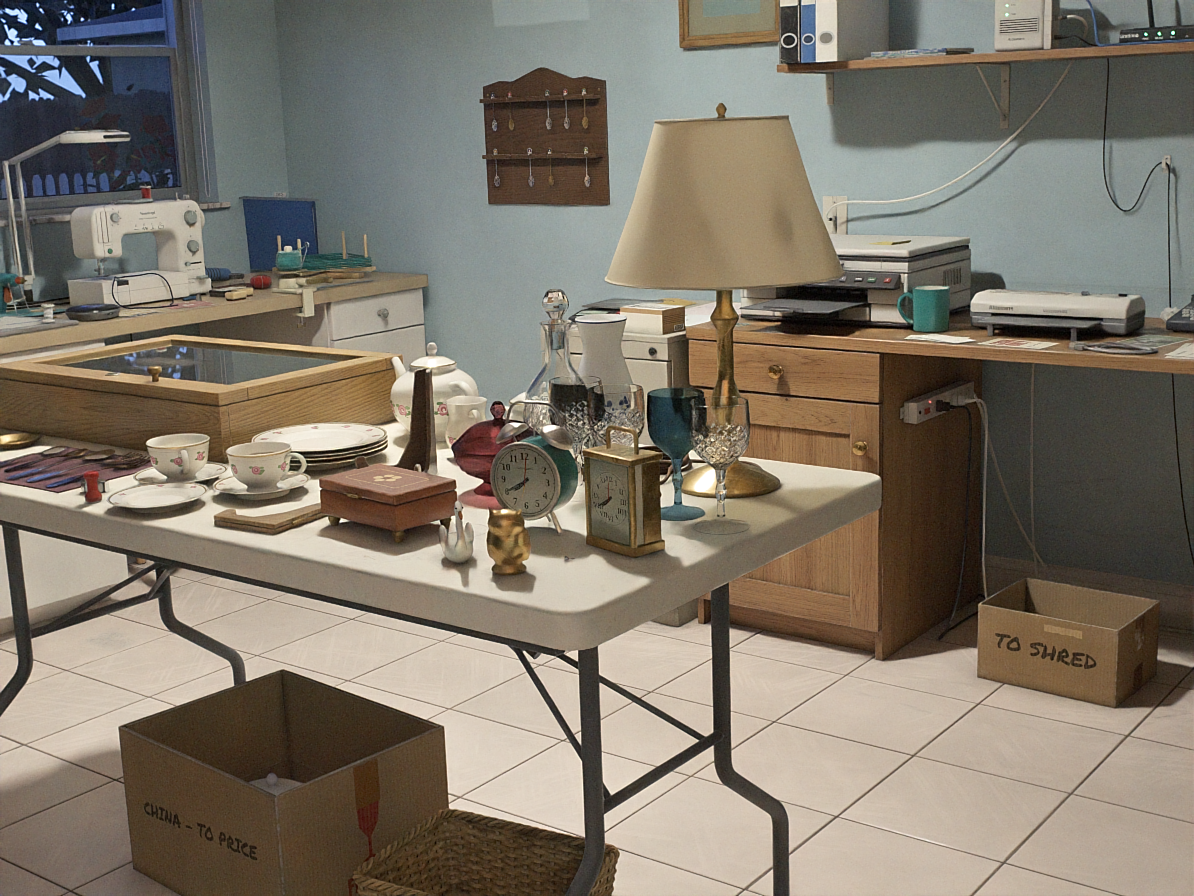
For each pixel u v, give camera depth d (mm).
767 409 3478
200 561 1900
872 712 3154
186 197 4390
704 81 4109
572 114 4386
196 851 2436
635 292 4381
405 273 4848
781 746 3002
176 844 2475
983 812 2693
